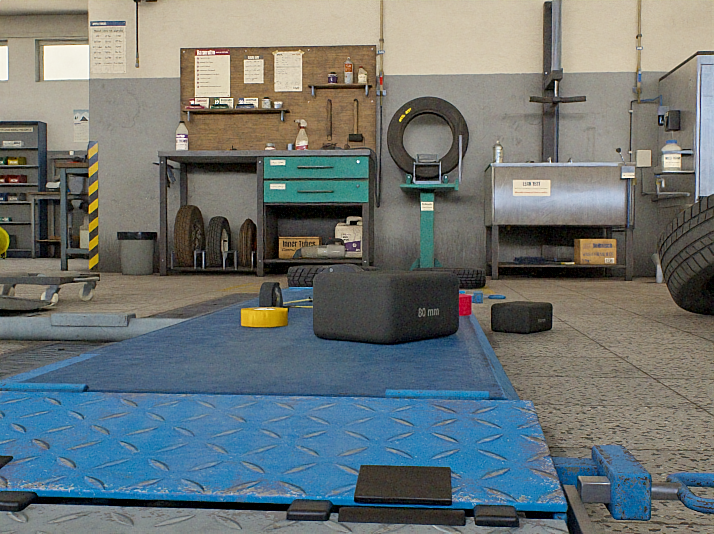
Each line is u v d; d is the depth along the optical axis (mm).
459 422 649
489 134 6817
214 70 6957
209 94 6966
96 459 585
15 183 12577
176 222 6496
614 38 6714
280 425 646
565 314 3176
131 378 792
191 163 7000
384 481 541
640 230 6739
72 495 539
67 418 665
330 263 6953
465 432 628
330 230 6901
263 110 6806
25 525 499
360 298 1056
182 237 6462
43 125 12663
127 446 608
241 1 6954
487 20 6793
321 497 526
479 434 624
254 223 6664
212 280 5756
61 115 12765
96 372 827
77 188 11725
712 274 2809
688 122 5897
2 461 578
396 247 6904
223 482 547
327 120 6843
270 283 1549
